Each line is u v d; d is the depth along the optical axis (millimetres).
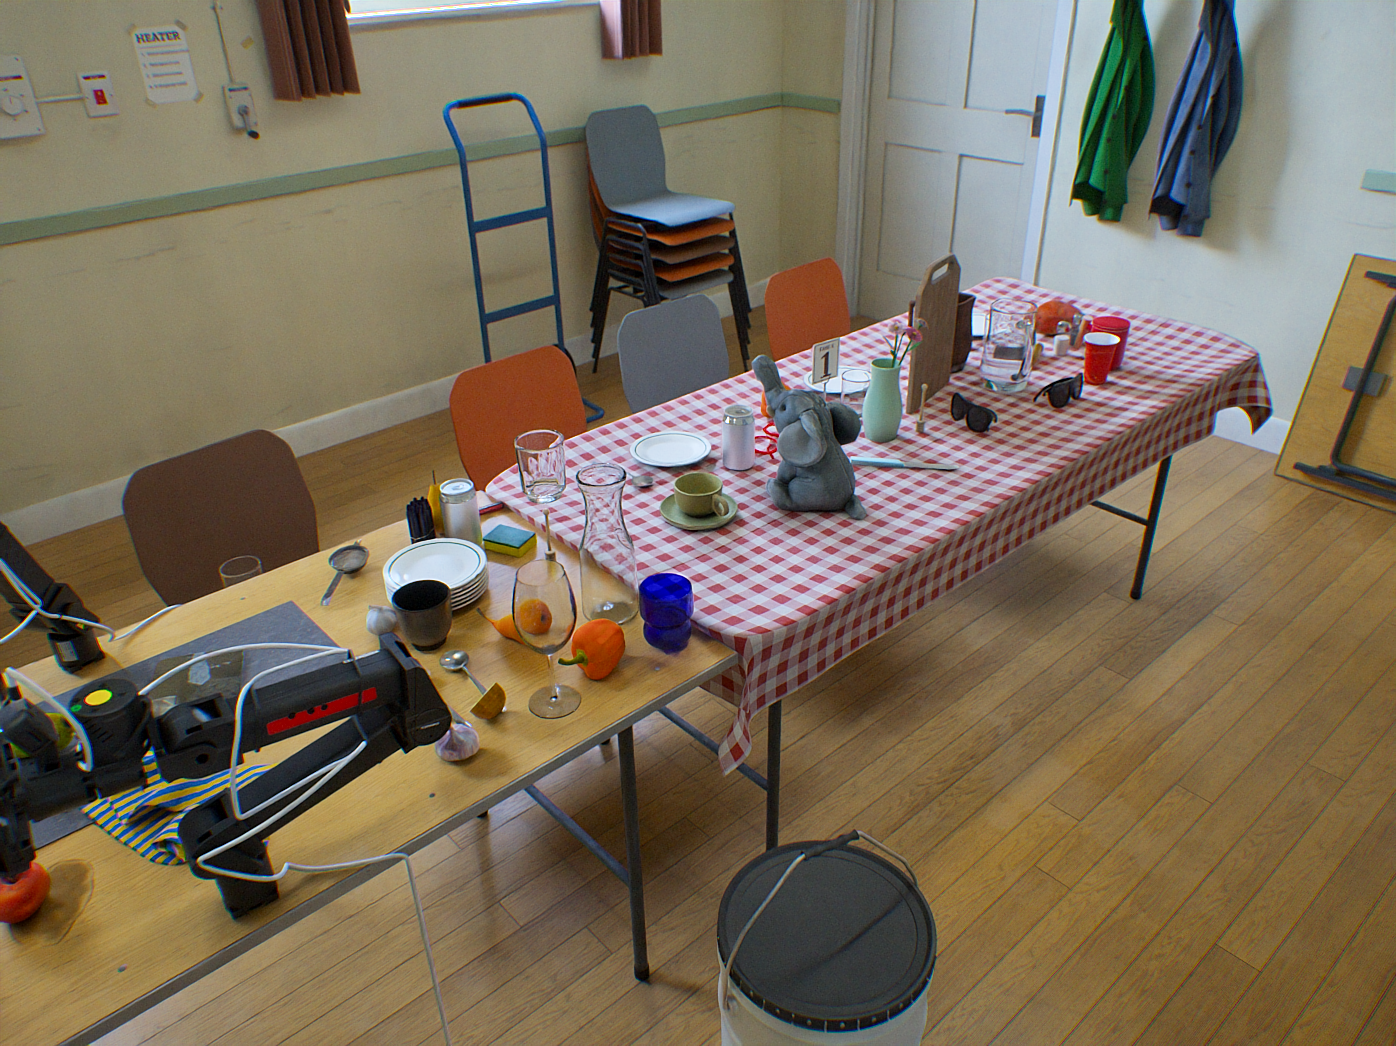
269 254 3620
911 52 4443
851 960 1544
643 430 2346
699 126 4671
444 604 1636
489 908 2129
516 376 2667
